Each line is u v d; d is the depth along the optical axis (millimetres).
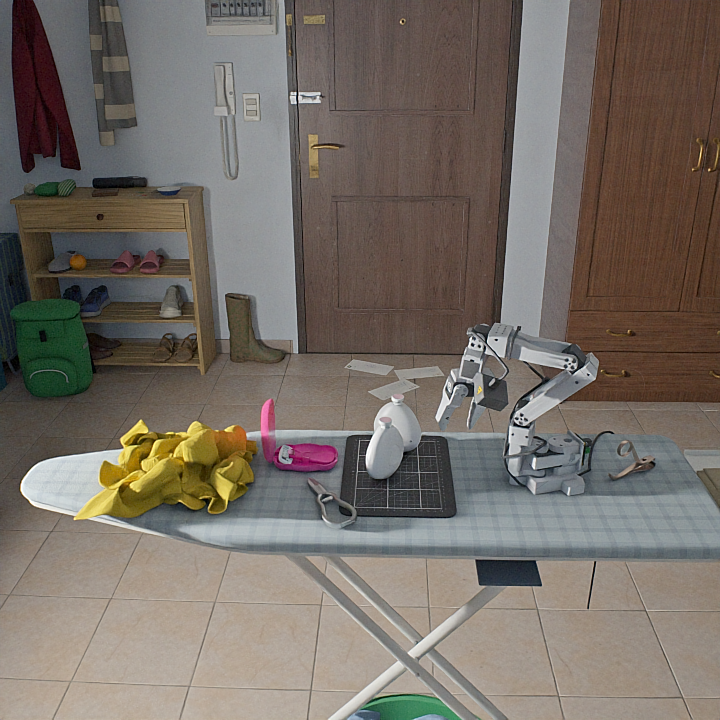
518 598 2177
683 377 3199
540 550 1045
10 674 1919
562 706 1824
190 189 3416
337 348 3807
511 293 3651
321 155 3420
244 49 3248
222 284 3693
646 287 3052
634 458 1208
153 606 2154
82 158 3468
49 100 3265
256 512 1121
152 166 3471
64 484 1191
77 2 3194
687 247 2970
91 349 3621
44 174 3505
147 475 1124
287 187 3486
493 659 1965
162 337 3672
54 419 3197
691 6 2624
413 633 1370
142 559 2347
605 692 1860
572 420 3160
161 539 2440
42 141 3298
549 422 3146
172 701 1845
